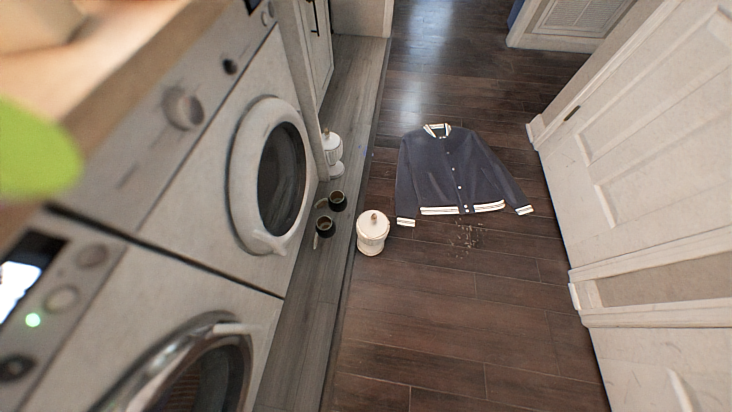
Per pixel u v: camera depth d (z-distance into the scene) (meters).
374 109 1.679
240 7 0.492
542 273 1.112
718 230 0.647
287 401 0.885
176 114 0.360
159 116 0.350
